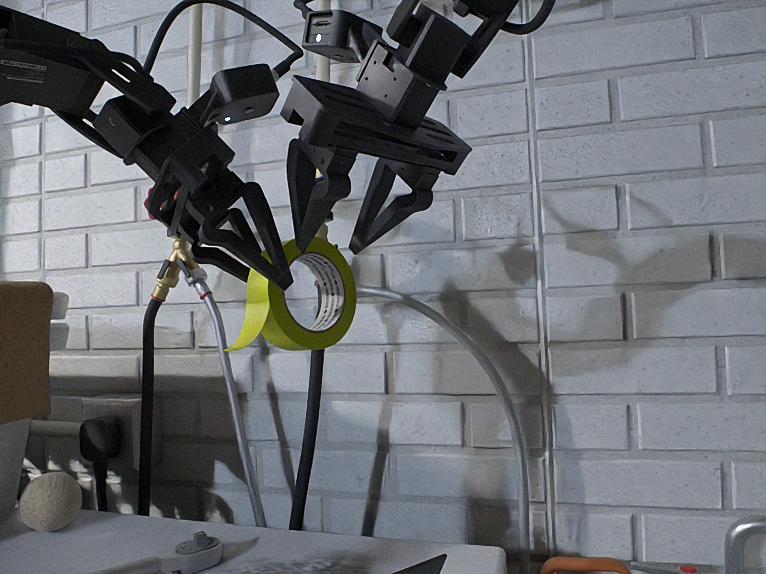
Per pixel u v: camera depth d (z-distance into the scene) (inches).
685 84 28.04
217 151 13.16
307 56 34.34
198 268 31.62
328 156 13.01
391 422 31.89
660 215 28.21
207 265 35.89
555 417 29.37
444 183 31.48
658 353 28.03
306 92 12.19
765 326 26.67
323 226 29.34
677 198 28.00
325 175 13.12
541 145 30.01
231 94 15.62
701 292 27.56
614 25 29.30
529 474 29.63
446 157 16.01
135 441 33.92
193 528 26.14
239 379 34.76
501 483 30.03
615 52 29.07
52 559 22.87
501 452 30.27
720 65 27.61
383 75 13.75
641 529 28.13
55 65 13.38
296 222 15.03
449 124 31.64
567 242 29.53
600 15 29.32
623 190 28.94
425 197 15.76
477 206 30.91
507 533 29.84
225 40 36.09
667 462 27.76
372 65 14.02
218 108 15.83
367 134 14.48
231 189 14.39
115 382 37.45
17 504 30.09
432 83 13.04
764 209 26.85
